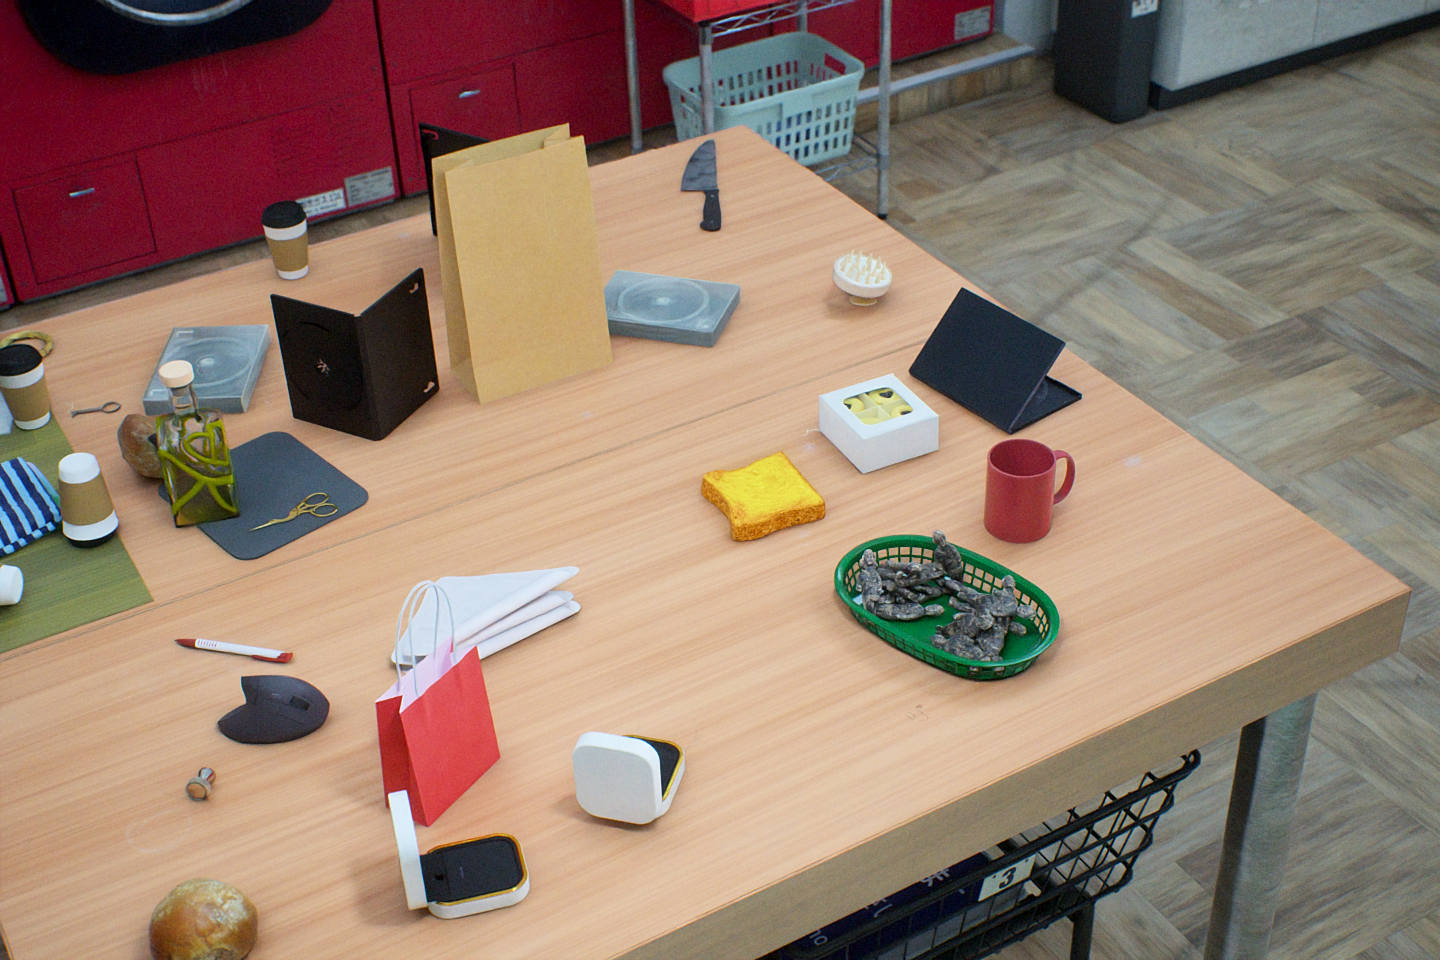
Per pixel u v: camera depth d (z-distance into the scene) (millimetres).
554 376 2617
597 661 2137
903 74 5079
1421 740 3094
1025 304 4272
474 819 1943
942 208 4663
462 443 2504
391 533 2348
